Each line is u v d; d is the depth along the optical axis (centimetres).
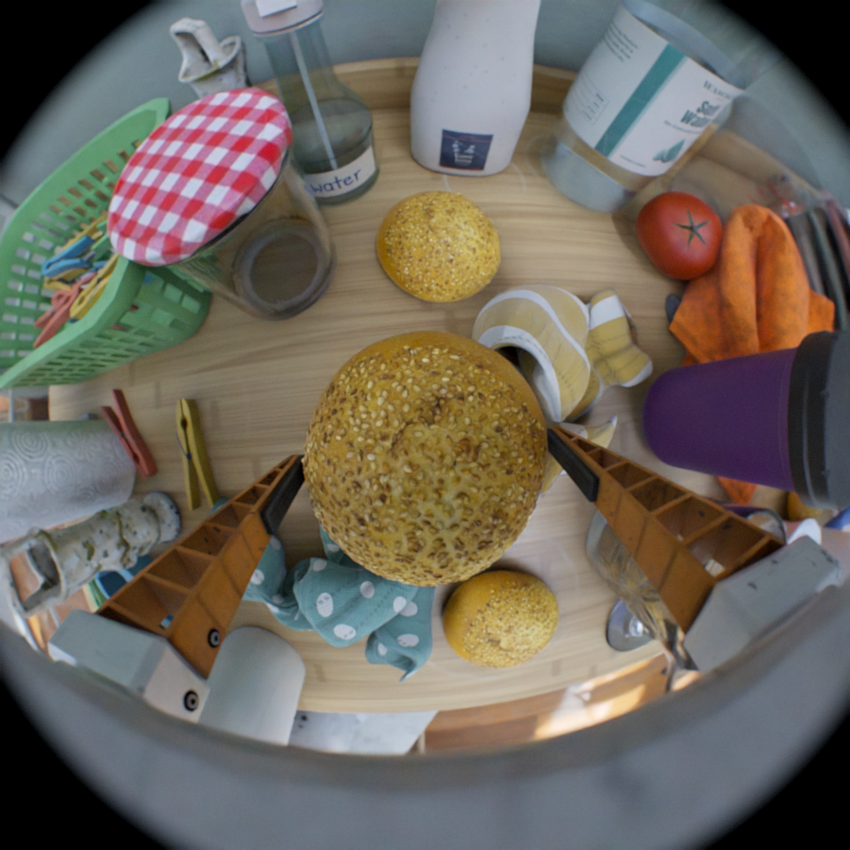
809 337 7.8
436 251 16.0
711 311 18.0
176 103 12.8
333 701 19.6
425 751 104.3
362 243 19.2
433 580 8.0
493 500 7.4
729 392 12.0
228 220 8.2
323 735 28.4
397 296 19.4
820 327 17.4
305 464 8.6
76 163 9.1
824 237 14.6
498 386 8.2
